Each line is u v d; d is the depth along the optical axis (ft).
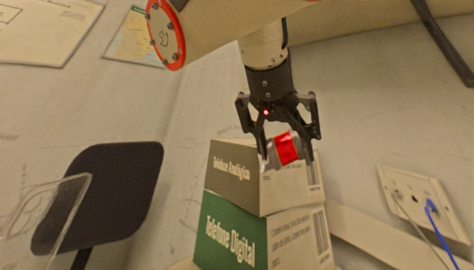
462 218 1.442
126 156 3.212
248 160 1.480
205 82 4.066
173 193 3.337
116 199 3.039
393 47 2.002
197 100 3.984
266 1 0.333
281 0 0.324
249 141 1.785
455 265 1.221
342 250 1.736
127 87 4.110
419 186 1.509
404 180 1.560
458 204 1.465
